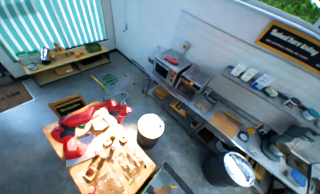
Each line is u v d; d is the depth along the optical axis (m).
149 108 3.182
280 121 2.057
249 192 2.456
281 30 1.532
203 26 2.073
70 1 2.728
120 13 3.291
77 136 1.648
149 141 2.129
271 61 1.742
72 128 1.009
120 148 1.648
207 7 1.919
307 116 1.640
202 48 2.260
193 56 2.457
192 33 2.248
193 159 2.615
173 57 2.465
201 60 2.387
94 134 1.698
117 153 1.606
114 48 4.299
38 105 2.718
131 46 3.692
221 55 2.110
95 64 3.691
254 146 2.056
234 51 1.960
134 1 2.787
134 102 3.210
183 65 2.361
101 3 3.170
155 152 2.549
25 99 2.742
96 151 1.453
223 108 2.445
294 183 1.788
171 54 2.518
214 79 2.411
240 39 1.846
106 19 3.516
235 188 2.450
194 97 2.285
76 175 1.410
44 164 2.135
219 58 2.154
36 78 3.026
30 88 2.924
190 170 2.478
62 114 2.180
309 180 1.892
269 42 1.654
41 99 2.811
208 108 2.368
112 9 3.429
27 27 2.505
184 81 2.211
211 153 2.770
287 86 1.770
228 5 1.749
